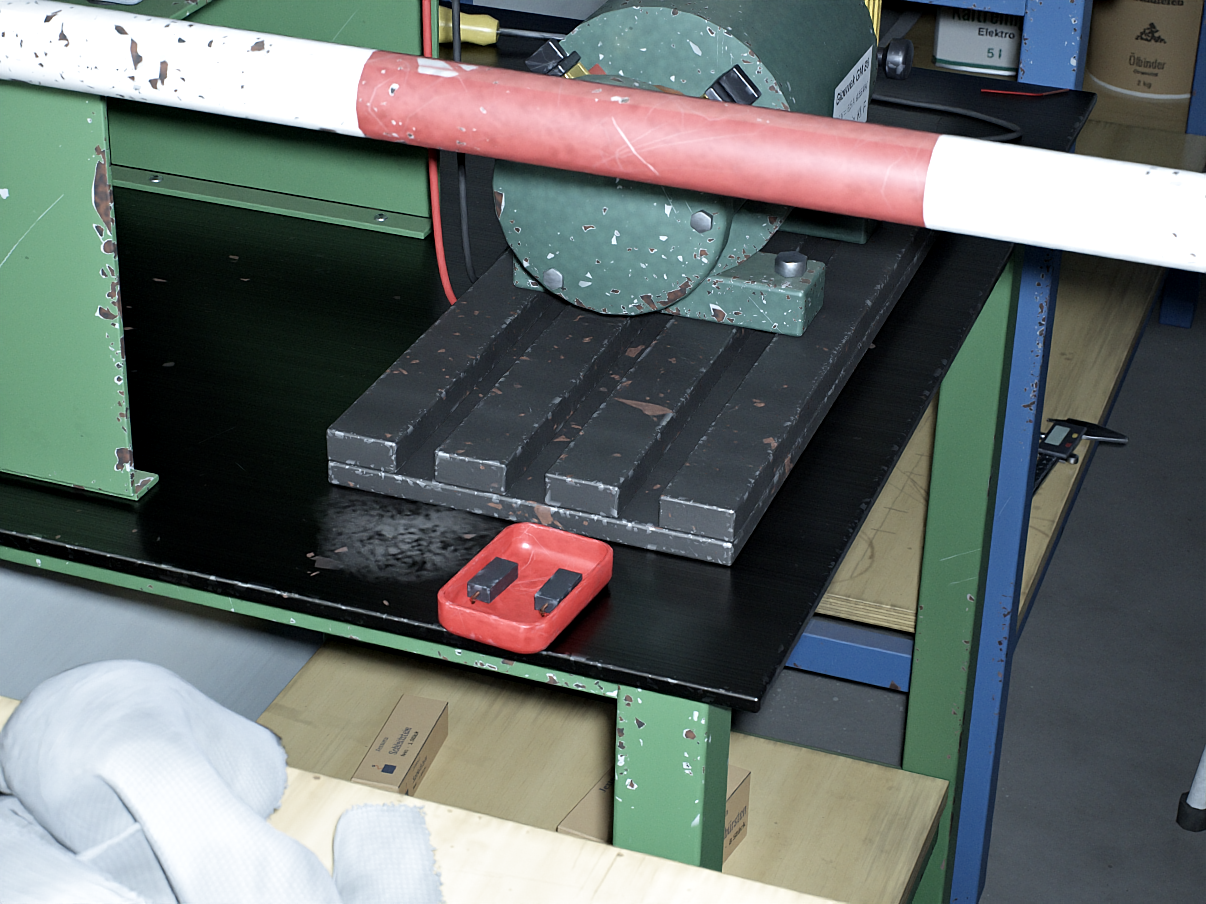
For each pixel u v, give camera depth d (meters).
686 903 0.698
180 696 0.661
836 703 2.295
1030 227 0.760
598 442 1.090
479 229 1.364
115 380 1.059
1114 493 2.658
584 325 1.194
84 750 0.617
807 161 0.777
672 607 1.024
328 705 1.834
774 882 1.662
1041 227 0.759
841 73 1.205
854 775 1.772
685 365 1.159
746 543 1.071
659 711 1.024
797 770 1.775
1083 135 2.900
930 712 1.750
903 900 1.663
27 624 1.582
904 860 1.687
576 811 1.636
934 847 1.801
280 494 1.099
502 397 1.126
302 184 1.385
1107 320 2.454
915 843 1.704
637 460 1.077
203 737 0.671
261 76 0.833
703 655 0.993
